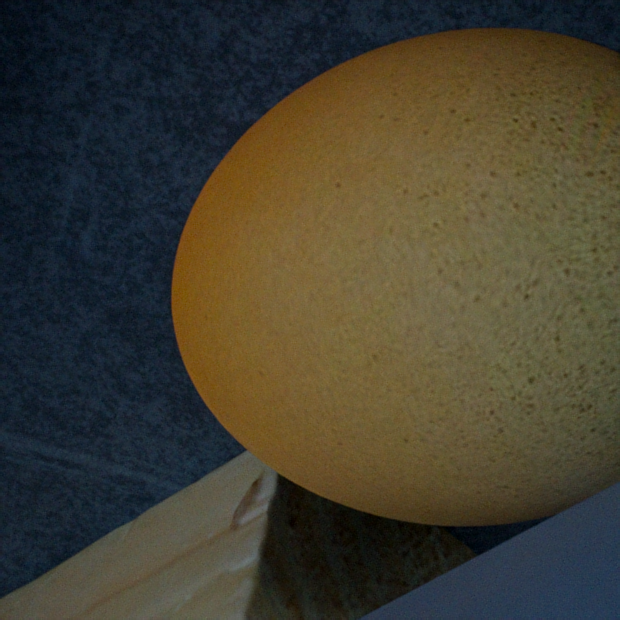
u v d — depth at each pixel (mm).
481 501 124
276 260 120
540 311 113
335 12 142
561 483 123
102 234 165
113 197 161
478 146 114
